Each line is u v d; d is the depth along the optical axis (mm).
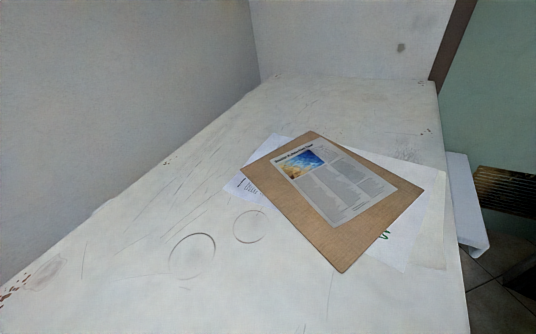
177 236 352
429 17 660
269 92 777
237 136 570
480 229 311
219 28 767
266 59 1003
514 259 1004
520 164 867
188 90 705
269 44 950
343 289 264
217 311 262
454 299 243
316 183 399
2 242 402
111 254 341
